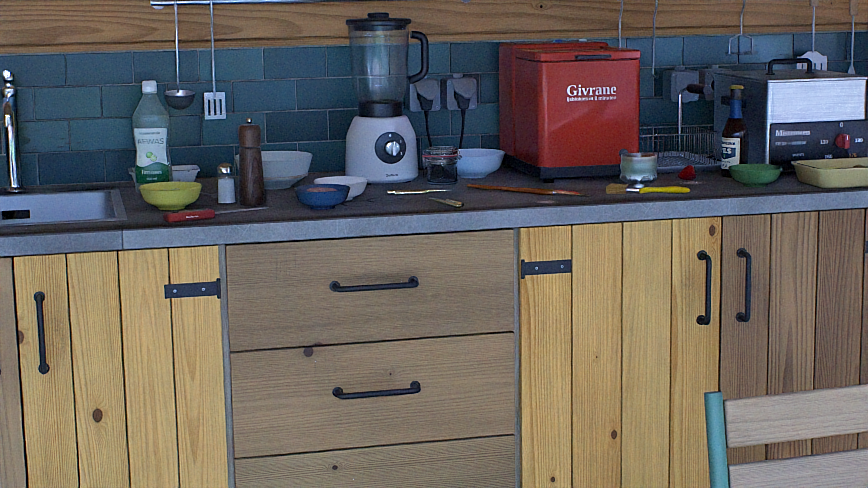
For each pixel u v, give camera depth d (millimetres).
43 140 3533
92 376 3002
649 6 3837
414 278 3122
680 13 3859
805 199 3271
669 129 3892
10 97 3334
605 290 3226
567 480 3279
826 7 3950
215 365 3055
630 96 3457
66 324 2972
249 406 3086
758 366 3341
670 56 3860
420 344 3149
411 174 3498
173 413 3052
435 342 3156
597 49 3609
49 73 3512
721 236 3275
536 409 3235
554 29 3789
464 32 3738
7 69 3489
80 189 3482
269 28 3624
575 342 3230
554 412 3246
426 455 3193
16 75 3496
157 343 3020
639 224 3219
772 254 3303
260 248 3037
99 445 3028
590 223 3200
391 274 3109
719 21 3888
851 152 3518
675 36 3858
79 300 2971
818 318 3355
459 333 3165
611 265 3219
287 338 3081
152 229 2955
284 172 3393
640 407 3291
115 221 3033
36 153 3539
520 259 3172
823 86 3483
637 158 3249
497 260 3158
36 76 3506
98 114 3553
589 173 3464
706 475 3356
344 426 3140
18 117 3442
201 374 3052
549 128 3425
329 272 3078
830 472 1952
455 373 3178
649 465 3319
